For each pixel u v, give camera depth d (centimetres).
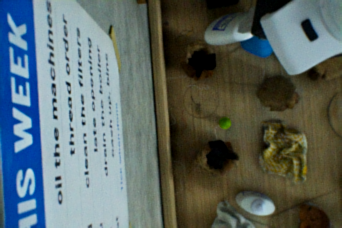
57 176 28.3
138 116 64.9
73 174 31.6
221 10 92.3
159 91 85.1
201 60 91.7
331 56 50.7
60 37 31.1
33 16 26.4
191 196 90.6
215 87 91.5
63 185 29.3
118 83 50.6
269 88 87.7
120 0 57.6
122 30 57.3
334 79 90.0
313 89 90.1
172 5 93.0
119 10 56.3
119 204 46.0
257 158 90.1
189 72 89.4
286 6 45.8
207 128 91.1
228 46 91.8
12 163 22.0
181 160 91.1
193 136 91.2
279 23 45.9
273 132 89.4
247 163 90.2
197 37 92.3
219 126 91.0
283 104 86.4
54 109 28.7
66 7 33.1
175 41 92.5
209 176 90.5
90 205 35.3
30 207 23.8
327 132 89.5
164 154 84.4
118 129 48.5
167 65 92.4
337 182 88.8
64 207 29.1
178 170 91.0
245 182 90.0
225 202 89.6
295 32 46.1
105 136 42.2
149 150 73.7
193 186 90.6
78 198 32.3
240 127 90.7
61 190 28.8
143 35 77.7
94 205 36.4
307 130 89.8
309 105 90.0
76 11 35.7
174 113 91.7
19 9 24.4
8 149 21.7
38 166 25.3
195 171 90.8
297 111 90.1
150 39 87.9
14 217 21.8
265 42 82.7
